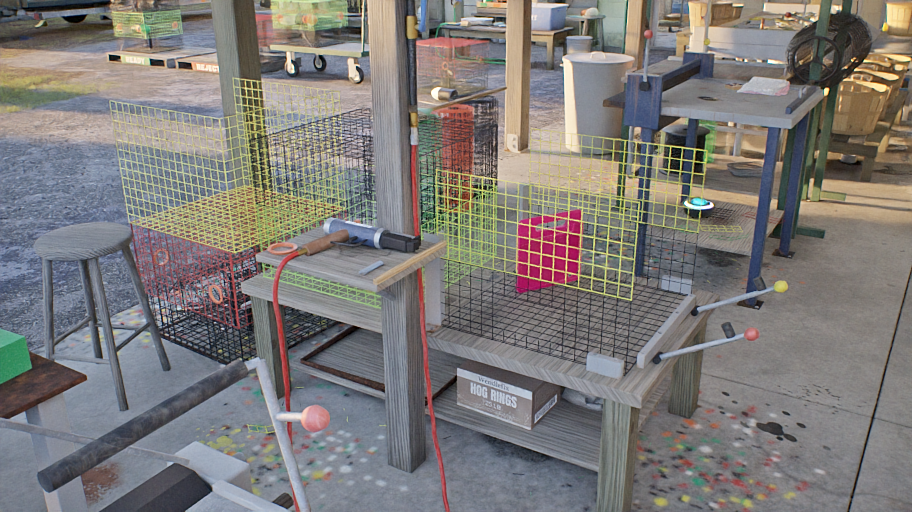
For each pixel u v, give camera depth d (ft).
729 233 12.789
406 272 6.763
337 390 10.013
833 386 10.008
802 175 14.328
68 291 12.855
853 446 8.847
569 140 20.779
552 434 8.414
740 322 11.656
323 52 30.175
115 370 9.468
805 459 8.637
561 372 7.435
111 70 33.681
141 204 16.961
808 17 22.783
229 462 4.052
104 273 13.526
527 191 9.569
